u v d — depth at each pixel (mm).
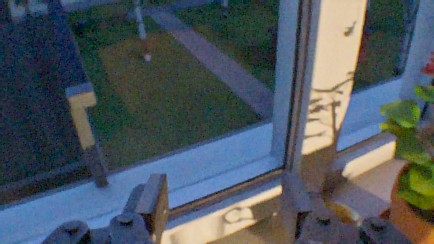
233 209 497
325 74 429
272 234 565
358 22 437
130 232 113
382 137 680
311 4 382
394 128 431
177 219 479
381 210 588
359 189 633
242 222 527
